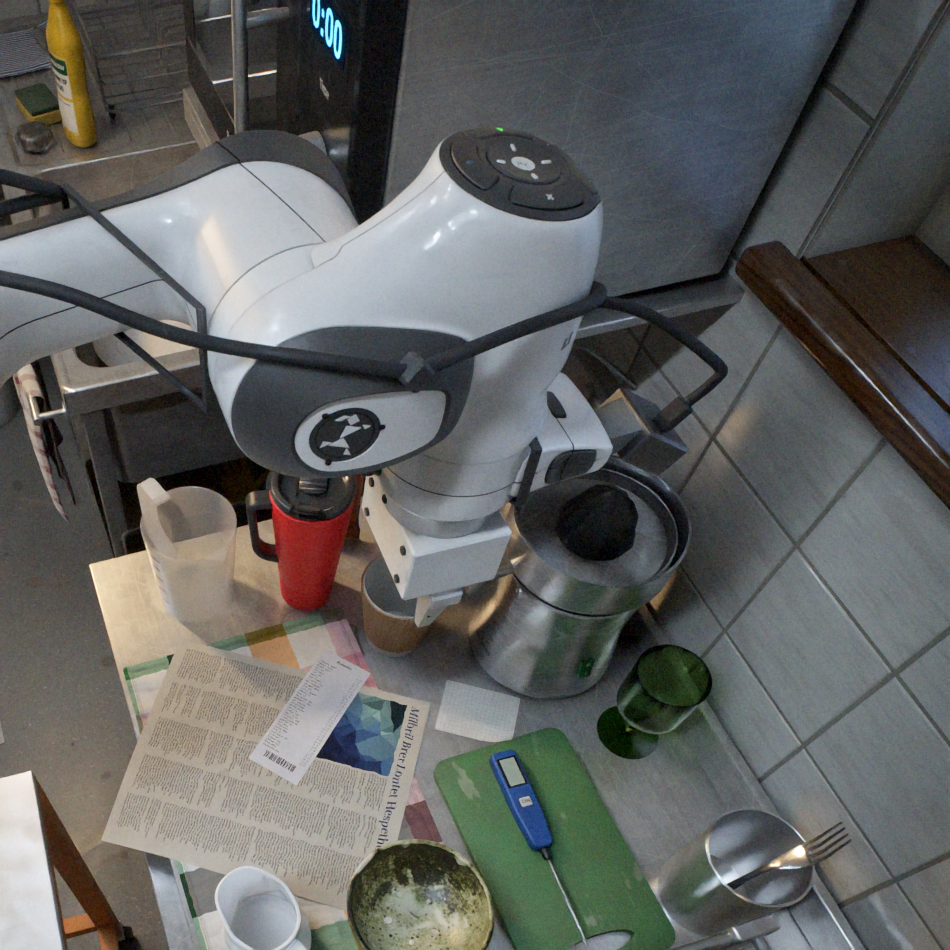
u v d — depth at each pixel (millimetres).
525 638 1017
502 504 494
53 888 1050
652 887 983
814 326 732
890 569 762
